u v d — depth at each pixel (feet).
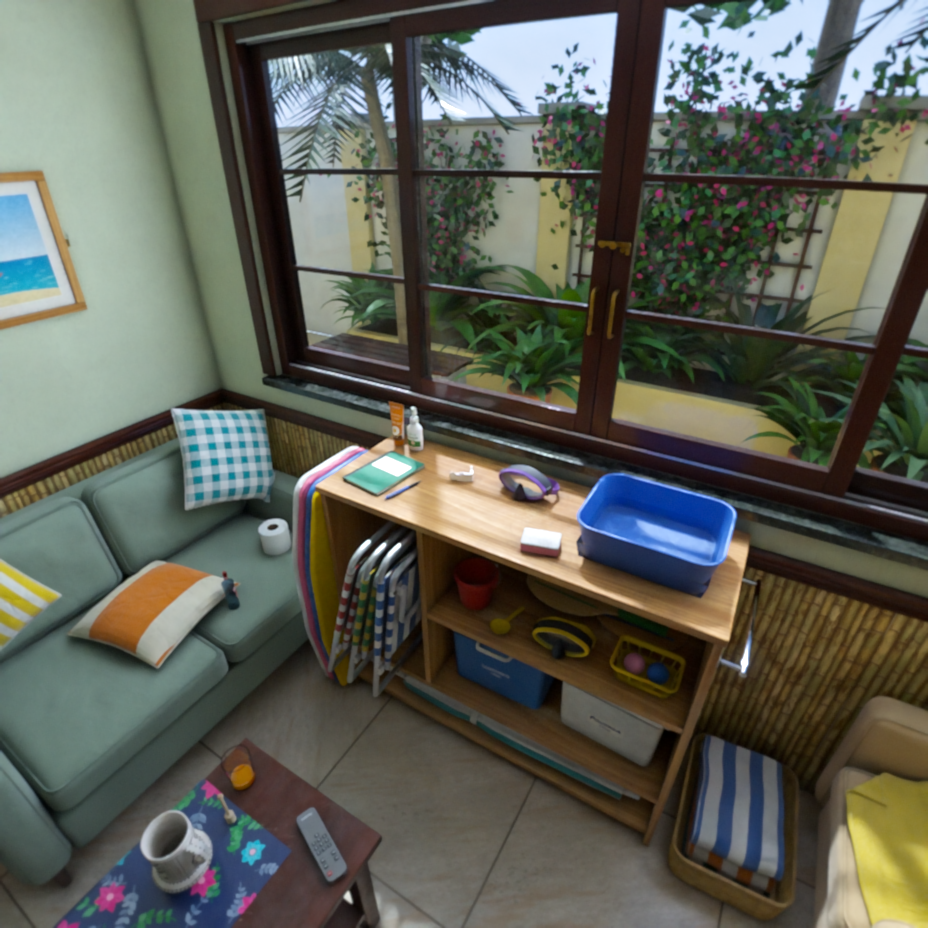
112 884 3.552
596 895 4.738
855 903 3.528
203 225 6.538
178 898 3.509
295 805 4.065
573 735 5.275
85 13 5.227
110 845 5.063
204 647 5.508
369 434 6.566
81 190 5.654
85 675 5.148
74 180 5.571
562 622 4.831
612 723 4.927
